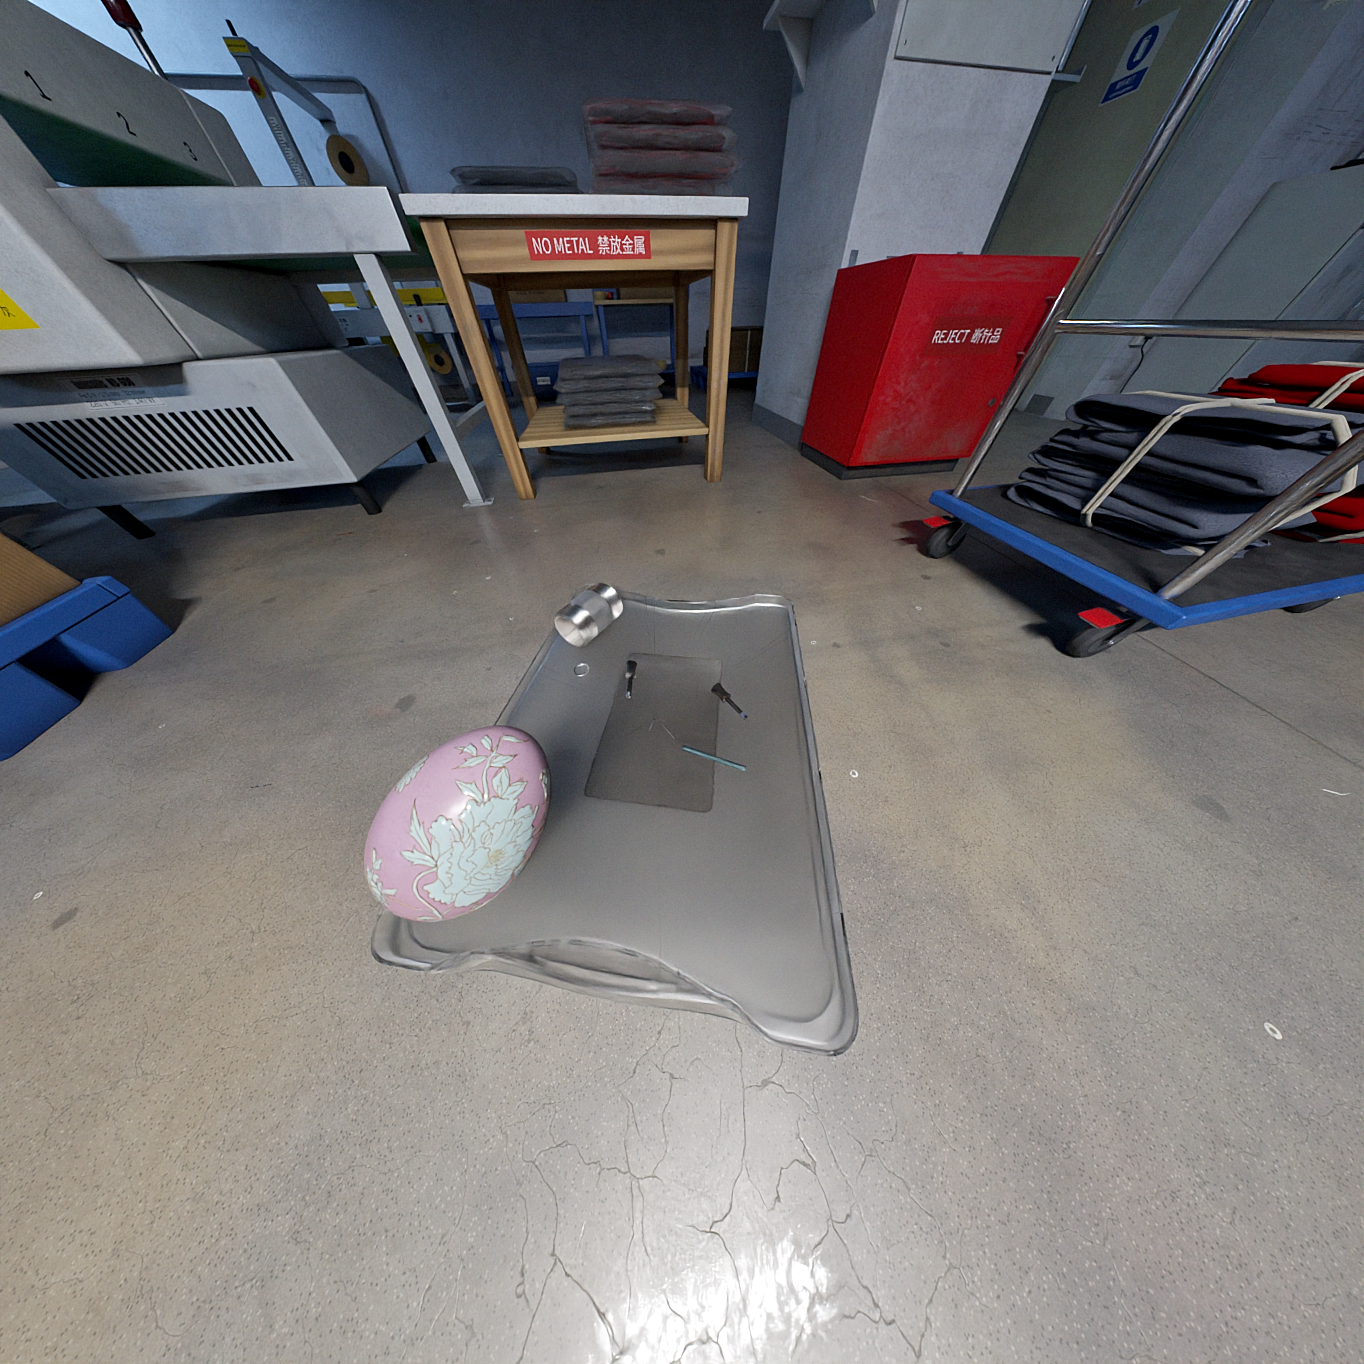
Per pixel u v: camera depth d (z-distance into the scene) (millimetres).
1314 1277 223
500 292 1288
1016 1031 309
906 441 1247
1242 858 401
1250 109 1336
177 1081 295
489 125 2211
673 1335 216
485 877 211
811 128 1222
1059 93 1853
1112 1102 278
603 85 2185
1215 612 487
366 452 1158
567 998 332
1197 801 450
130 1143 272
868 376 1110
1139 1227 238
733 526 1070
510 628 738
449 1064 302
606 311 2976
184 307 852
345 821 455
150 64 904
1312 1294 219
